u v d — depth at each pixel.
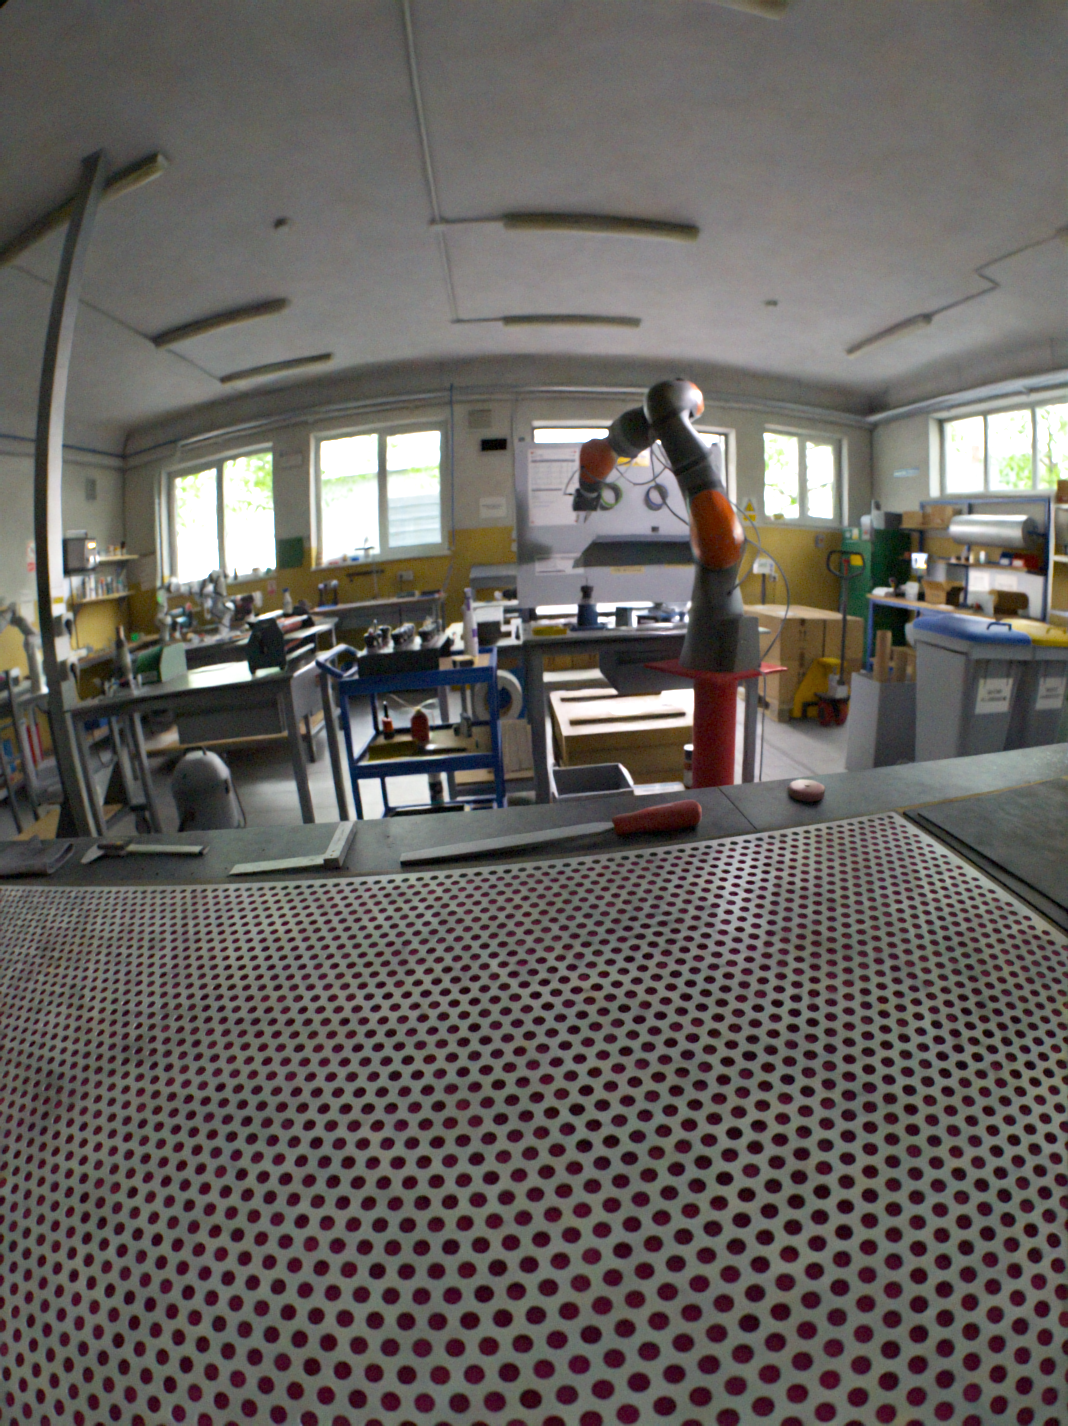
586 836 0.650
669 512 2.356
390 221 2.400
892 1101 0.287
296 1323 0.149
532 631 1.967
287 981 0.375
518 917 0.481
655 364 5.702
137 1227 0.158
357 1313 0.164
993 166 1.619
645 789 2.442
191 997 0.338
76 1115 0.200
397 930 0.453
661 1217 0.232
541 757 2.015
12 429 2.410
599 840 0.661
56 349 1.086
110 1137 0.201
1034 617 4.475
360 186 1.972
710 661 1.698
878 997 0.374
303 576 5.521
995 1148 0.239
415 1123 0.276
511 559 6.056
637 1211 0.234
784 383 6.107
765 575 6.561
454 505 5.745
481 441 5.582
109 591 4.367
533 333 4.637
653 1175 0.256
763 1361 0.157
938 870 0.531
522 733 3.455
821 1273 0.194
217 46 0.658
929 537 5.832
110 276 1.685
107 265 1.573
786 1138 0.273
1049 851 0.543
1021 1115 0.253
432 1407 0.131
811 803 0.749
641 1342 0.169
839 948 0.430
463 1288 0.187
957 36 0.884
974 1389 0.121
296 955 0.408
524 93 1.529
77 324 1.916
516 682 3.988
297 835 0.655
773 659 4.433
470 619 2.147
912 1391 0.130
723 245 3.055
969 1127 0.255
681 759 2.931
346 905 0.486
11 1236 0.100
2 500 2.502
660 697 3.433
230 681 1.690
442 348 4.716
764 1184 0.246
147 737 4.390
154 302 2.226
